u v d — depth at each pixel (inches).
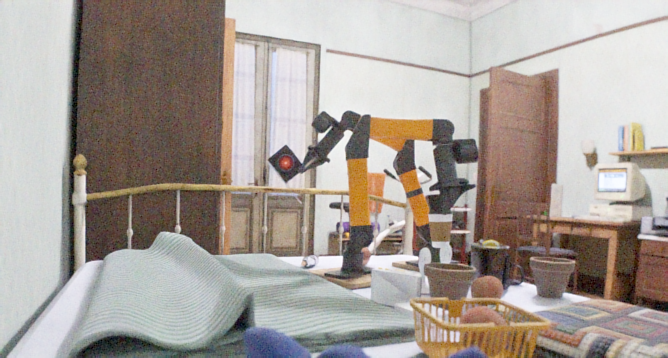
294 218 191.91
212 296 30.14
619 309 31.46
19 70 33.15
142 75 61.08
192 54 63.15
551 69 167.98
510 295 41.16
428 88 208.19
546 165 171.11
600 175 132.98
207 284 33.81
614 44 139.21
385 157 202.79
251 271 45.96
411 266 54.71
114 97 60.07
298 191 65.00
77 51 61.23
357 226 45.86
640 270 118.85
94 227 60.43
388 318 29.28
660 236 113.19
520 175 165.64
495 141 159.23
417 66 204.76
